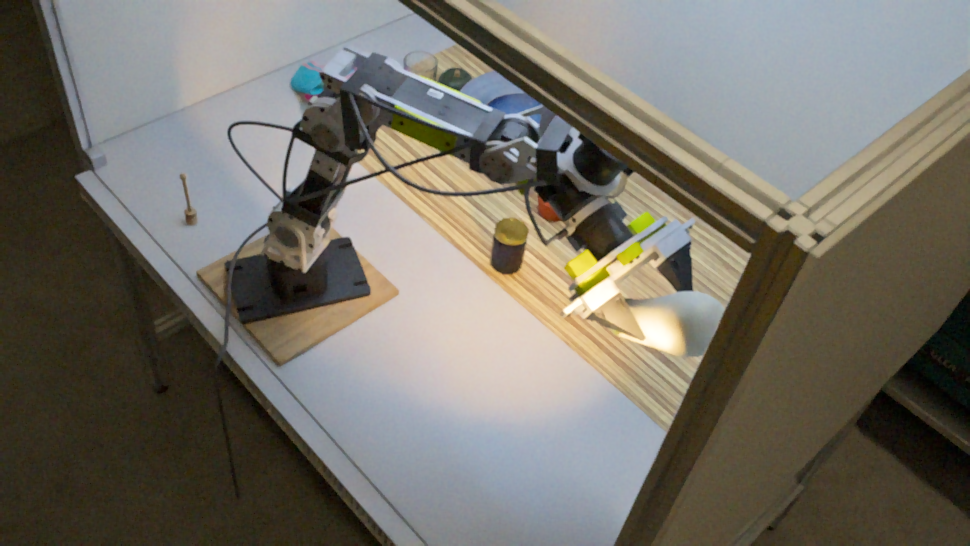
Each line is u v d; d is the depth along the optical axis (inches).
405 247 61.54
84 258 96.17
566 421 53.35
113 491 78.95
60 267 95.08
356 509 50.15
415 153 67.99
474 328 57.40
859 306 28.93
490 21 25.11
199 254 59.54
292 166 65.92
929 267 35.67
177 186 63.55
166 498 78.94
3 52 99.99
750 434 29.50
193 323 57.87
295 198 52.68
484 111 43.80
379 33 77.97
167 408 84.92
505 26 25.42
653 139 22.28
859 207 21.25
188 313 57.89
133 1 60.73
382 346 55.84
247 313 55.58
